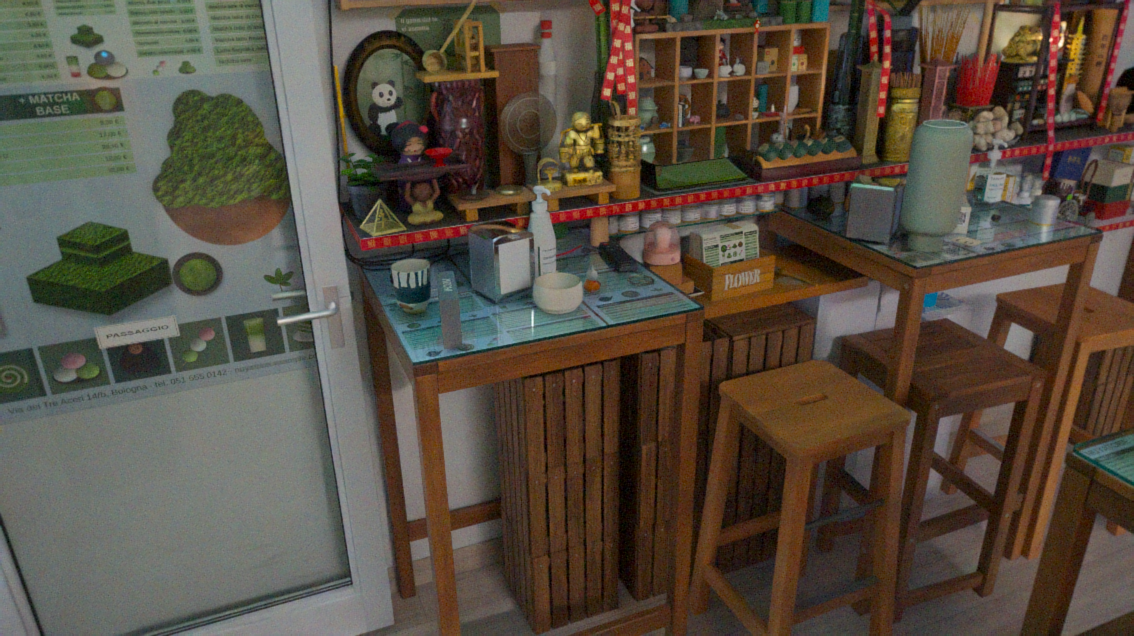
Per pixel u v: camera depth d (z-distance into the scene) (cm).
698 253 210.2
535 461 205.9
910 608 234.7
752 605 237.1
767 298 210.8
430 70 182.7
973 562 251.6
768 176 206.0
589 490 216.2
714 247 209.2
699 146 219.0
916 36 221.4
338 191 194.3
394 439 220.4
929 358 216.9
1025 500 242.3
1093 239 209.5
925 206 192.1
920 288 192.3
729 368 220.7
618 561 246.6
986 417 323.5
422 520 236.1
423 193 177.2
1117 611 232.1
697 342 173.8
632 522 230.8
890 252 200.7
